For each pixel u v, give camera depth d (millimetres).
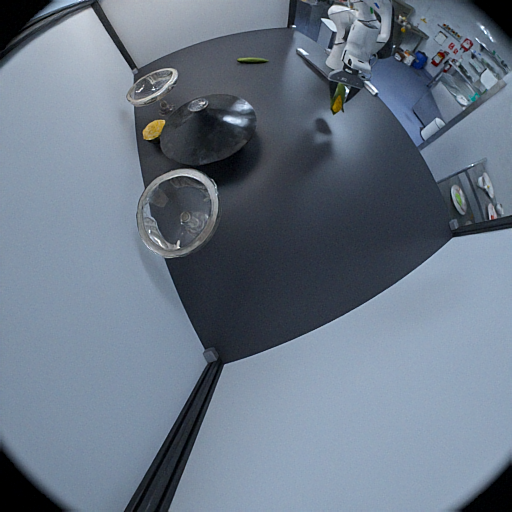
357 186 612
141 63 651
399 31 1193
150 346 335
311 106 638
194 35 615
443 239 600
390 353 286
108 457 77
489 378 73
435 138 1043
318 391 288
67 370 121
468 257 375
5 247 78
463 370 126
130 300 344
